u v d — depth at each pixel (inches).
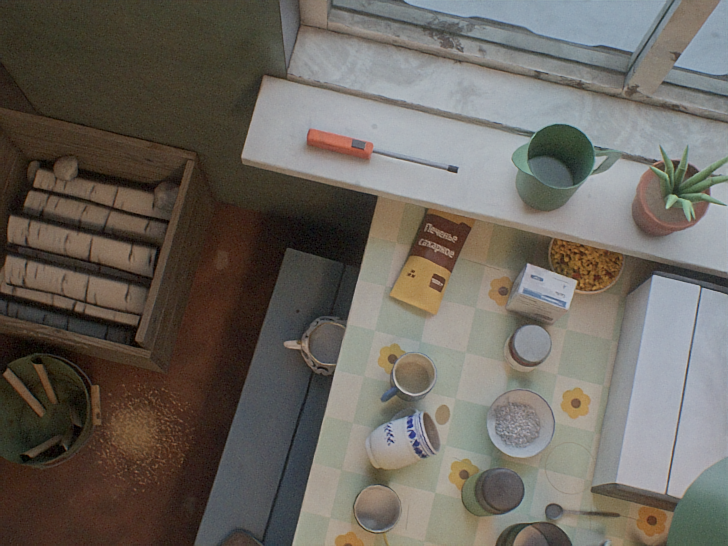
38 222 104.74
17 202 112.35
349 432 80.06
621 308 82.63
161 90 86.19
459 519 78.83
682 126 76.84
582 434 80.41
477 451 79.96
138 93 88.12
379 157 76.39
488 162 76.49
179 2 69.90
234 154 97.50
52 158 110.04
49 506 107.05
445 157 76.50
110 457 108.26
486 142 76.82
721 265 75.18
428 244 81.57
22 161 111.01
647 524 79.05
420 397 78.43
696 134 76.73
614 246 75.43
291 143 76.48
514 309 81.47
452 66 77.47
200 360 110.66
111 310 106.34
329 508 78.79
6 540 106.23
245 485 91.17
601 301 82.72
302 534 78.34
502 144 76.81
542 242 83.67
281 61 75.10
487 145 76.77
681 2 63.43
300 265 95.55
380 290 82.53
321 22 77.09
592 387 81.22
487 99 76.97
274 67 76.40
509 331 82.04
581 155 72.95
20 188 112.25
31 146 107.61
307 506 78.79
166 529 106.82
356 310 82.14
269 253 113.33
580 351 81.82
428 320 82.09
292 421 92.46
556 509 79.04
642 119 76.89
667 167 69.68
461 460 79.78
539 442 79.24
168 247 97.39
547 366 81.50
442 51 76.96
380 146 76.58
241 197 110.50
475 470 79.64
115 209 108.06
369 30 76.68
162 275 96.86
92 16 75.37
